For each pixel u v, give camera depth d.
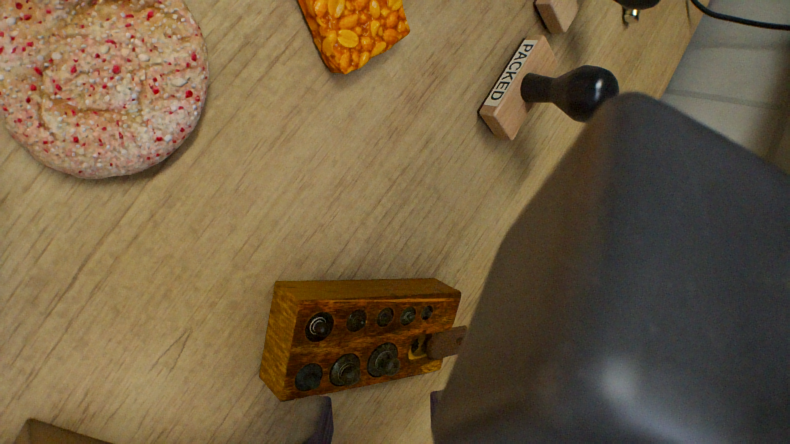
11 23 0.118
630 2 0.248
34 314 0.156
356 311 0.227
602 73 0.230
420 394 0.322
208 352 0.208
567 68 0.321
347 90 0.215
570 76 0.239
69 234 0.157
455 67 0.253
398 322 0.248
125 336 0.181
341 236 0.238
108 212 0.164
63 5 0.125
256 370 0.229
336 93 0.212
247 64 0.182
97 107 0.143
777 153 0.359
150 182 0.172
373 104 0.227
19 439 0.156
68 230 0.157
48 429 0.164
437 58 0.243
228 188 0.193
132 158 0.153
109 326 0.176
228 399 0.223
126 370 0.185
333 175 0.224
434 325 0.269
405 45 0.228
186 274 0.192
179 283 0.191
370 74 0.220
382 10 0.197
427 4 0.229
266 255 0.214
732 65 0.428
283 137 0.202
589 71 0.233
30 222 0.147
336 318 0.220
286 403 0.247
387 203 0.251
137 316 0.183
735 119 0.398
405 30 0.208
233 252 0.203
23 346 0.155
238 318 0.214
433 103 0.251
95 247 0.165
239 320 0.214
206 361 0.209
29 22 0.121
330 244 0.235
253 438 0.239
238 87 0.183
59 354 0.165
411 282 0.272
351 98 0.218
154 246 0.180
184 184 0.180
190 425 0.213
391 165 0.245
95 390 0.178
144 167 0.159
